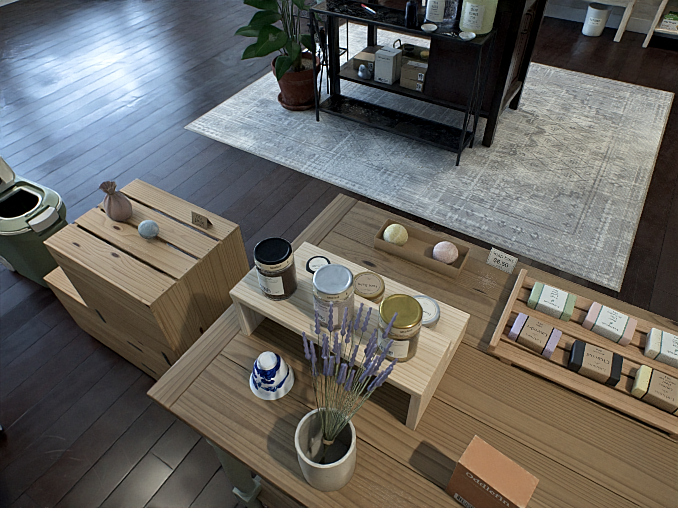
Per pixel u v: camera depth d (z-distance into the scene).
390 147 2.897
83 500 1.540
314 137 2.993
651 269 2.175
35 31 4.322
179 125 3.136
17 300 2.129
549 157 2.790
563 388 0.880
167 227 1.423
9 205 2.188
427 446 0.811
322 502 0.754
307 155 2.857
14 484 1.580
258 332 0.981
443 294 1.040
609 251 2.253
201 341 0.969
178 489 1.557
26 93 3.494
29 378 1.854
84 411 1.754
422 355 0.776
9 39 4.206
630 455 0.794
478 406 0.859
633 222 2.389
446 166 2.750
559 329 0.946
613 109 3.150
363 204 1.257
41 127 3.156
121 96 3.431
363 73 3.085
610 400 0.840
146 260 1.330
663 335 0.899
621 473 0.774
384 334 0.691
